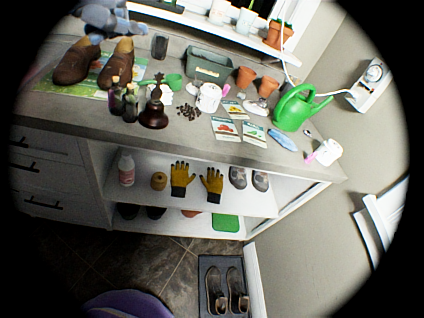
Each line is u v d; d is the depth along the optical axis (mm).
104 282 869
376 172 534
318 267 672
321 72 847
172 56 839
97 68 572
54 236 919
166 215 1126
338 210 651
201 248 1169
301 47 833
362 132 607
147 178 827
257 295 978
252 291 1031
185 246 1146
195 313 905
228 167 1042
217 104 593
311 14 699
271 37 701
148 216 1071
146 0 557
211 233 1139
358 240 544
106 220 877
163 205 766
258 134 605
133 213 1064
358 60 640
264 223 1021
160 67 722
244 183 930
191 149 472
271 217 917
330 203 693
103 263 929
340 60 735
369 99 558
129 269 956
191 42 794
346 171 650
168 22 741
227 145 517
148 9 566
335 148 575
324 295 602
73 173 572
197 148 470
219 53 837
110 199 715
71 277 821
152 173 853
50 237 906
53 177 600
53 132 435
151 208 1122
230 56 850
